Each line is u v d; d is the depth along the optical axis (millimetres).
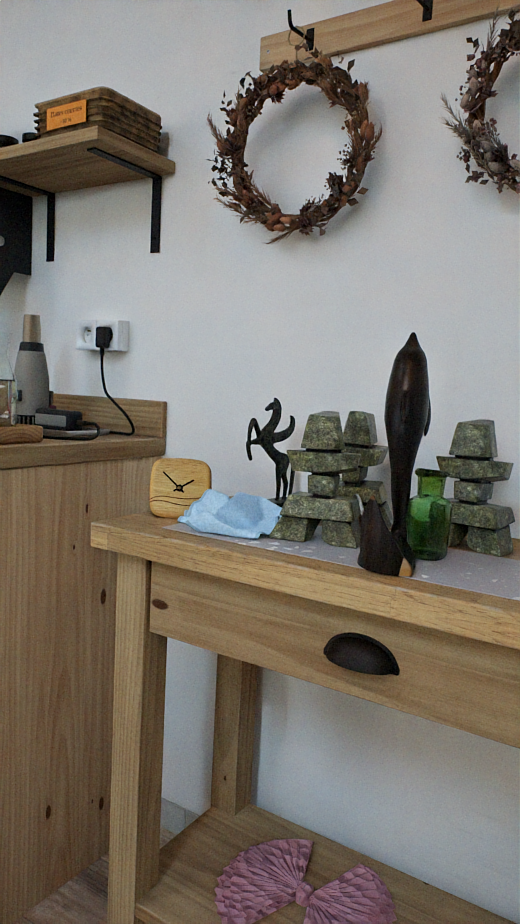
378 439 1210
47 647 1261
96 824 1421
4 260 1617
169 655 1514
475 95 1027
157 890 1118
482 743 1140
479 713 770
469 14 1066
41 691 1259
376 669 813
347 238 1219
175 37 1401
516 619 704
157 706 1086
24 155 1352
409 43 1136
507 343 1080
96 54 1524
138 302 1501
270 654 922
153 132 1371
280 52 1252
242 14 1310
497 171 1015
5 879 1232
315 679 885
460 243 1110
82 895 1334
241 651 948
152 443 1443
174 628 1014
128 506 1407
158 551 971
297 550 921
